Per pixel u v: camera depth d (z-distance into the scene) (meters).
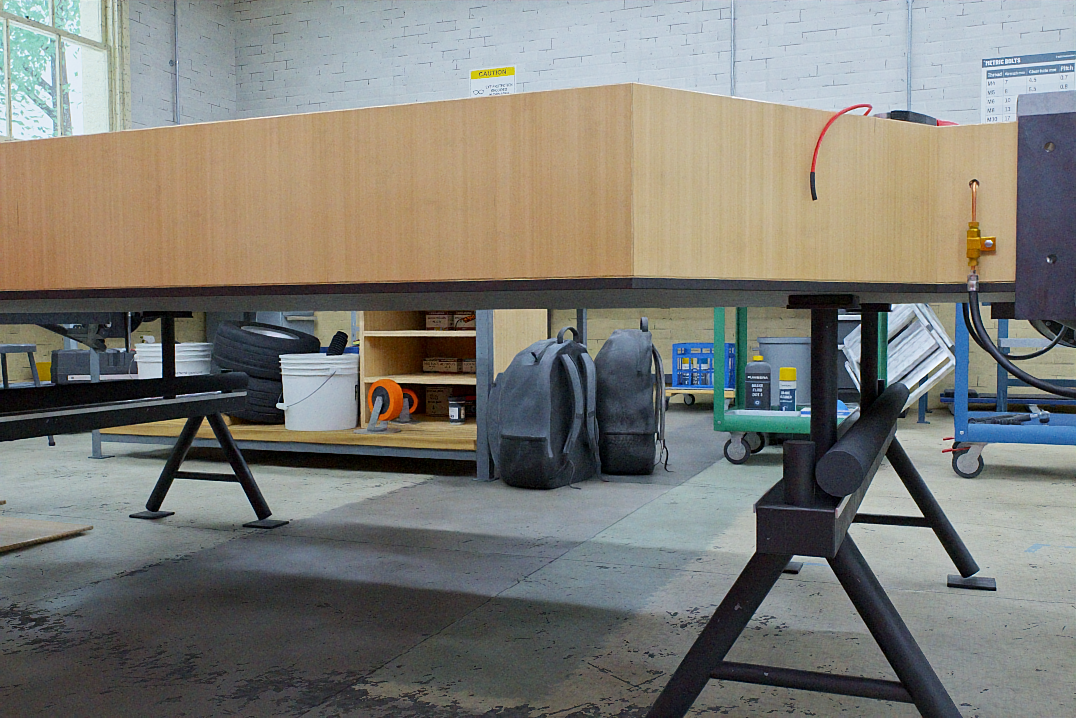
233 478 2.728
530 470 3.237
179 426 3.918
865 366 1.983
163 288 1.194
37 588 2.078
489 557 2.328
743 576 1.192
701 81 6.521
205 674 1.564
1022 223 1.177
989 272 1.195
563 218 1.006
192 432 2.773
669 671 1.566
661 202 0.997
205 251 1.169
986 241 1.185
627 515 2.820
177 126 1.176
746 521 2.727
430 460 3.958
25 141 1.264
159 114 7.104
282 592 2.037
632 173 0.979
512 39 6.990
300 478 3.521
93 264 1.232
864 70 6.154
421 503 3.024
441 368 4.042
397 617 1.860
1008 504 2.955
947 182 1.208
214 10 7.619
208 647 1.694
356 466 3.805
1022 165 1.174
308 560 2.309
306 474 3.612
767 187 1.070
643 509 2.908
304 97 7.628
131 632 1.779
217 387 2.717
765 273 1.072
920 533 2.562
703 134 1.022
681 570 2.197
